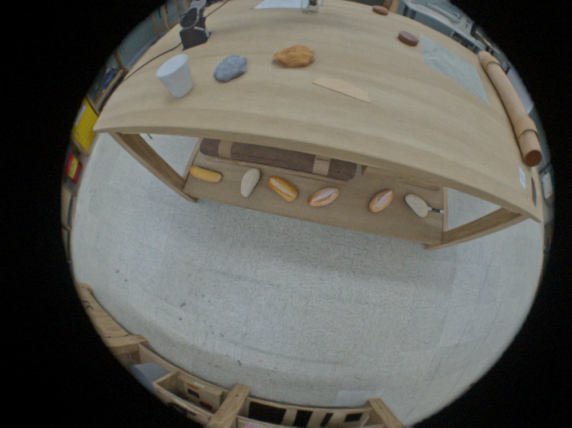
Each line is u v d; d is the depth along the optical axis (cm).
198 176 106.7
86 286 88.9
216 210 125.6
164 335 99.4
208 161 112.9
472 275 117.1
